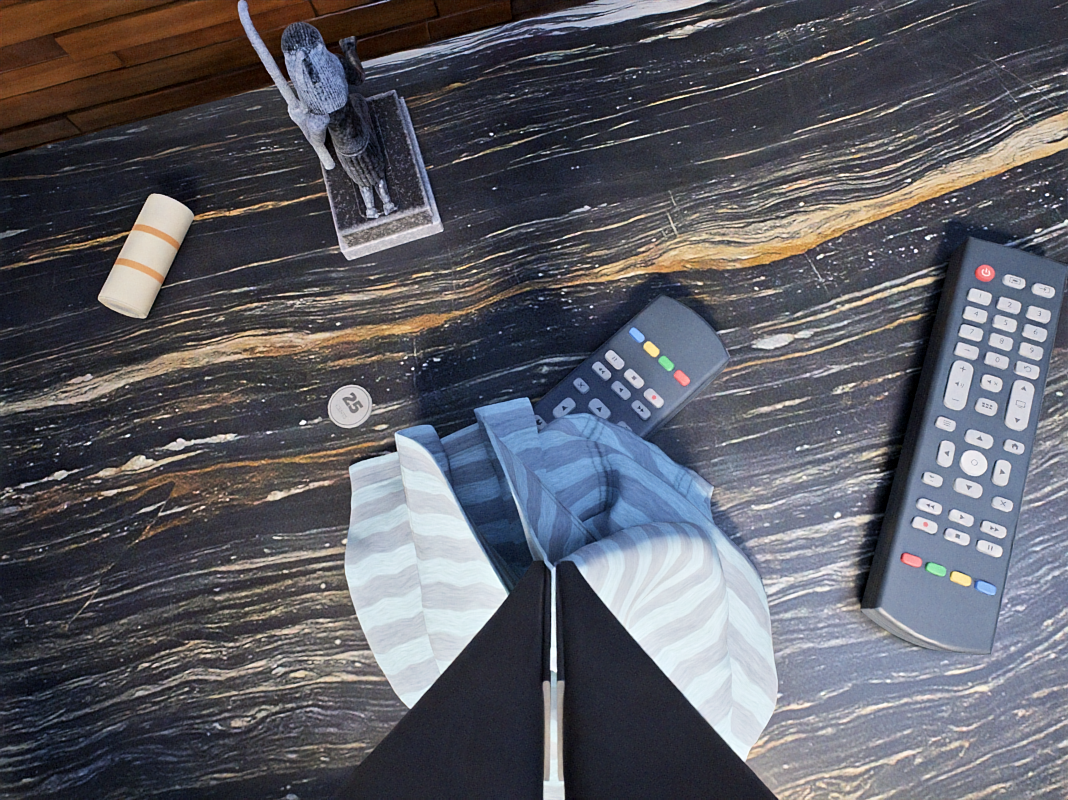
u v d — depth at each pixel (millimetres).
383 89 432
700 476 337
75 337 392
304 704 319
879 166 387
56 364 387
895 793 289
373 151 354
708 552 259
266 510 350
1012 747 291
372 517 325
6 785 317
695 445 344
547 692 113
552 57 430
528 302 376
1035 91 395
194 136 432
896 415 341
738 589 294
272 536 346
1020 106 392
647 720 99
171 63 668
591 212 392
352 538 323
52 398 380
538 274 382
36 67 637
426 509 302
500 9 701
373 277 389
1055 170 378
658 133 405
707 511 332
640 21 434
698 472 339
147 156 430
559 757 114
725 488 336
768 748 298
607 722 98
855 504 329
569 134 410
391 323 379
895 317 357
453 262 388
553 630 161
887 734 297
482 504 314
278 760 312
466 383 364
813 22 423
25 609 343
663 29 430
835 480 333
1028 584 311
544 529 256
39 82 652
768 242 377
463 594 295
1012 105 393
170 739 318
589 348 365
